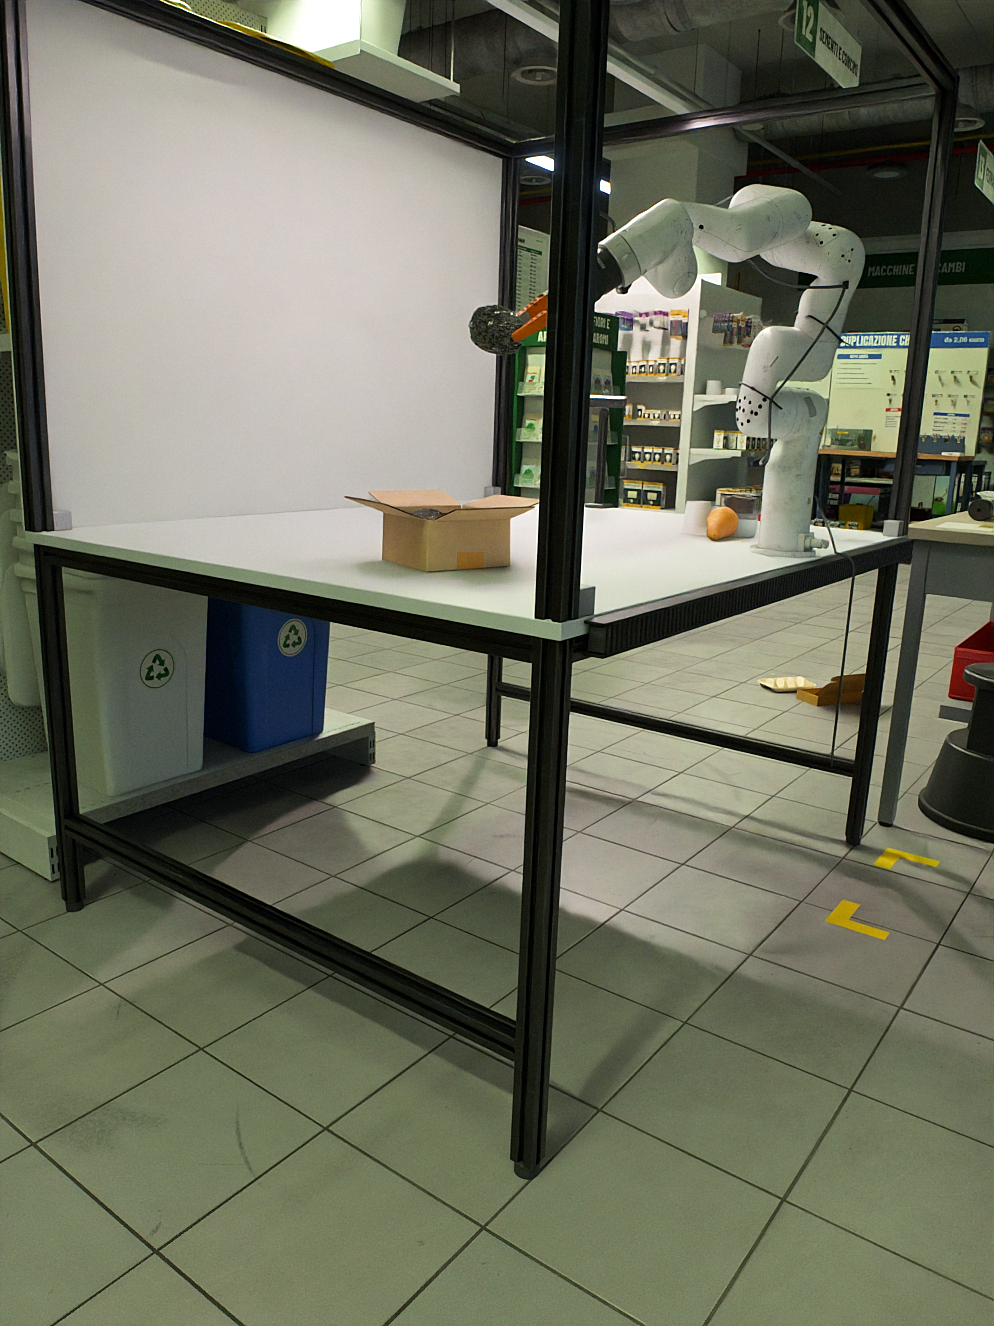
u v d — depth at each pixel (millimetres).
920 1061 1649
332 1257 1223
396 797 2758
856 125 8550
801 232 1595
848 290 1695
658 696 3887
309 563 1567
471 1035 1379
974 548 2404
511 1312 1153
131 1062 1584
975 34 7910
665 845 2496
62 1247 1217
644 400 7142
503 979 1869
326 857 2366
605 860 2399
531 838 1251
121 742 2277
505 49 7205
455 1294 1175
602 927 2076
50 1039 1634
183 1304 1145
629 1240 1264
